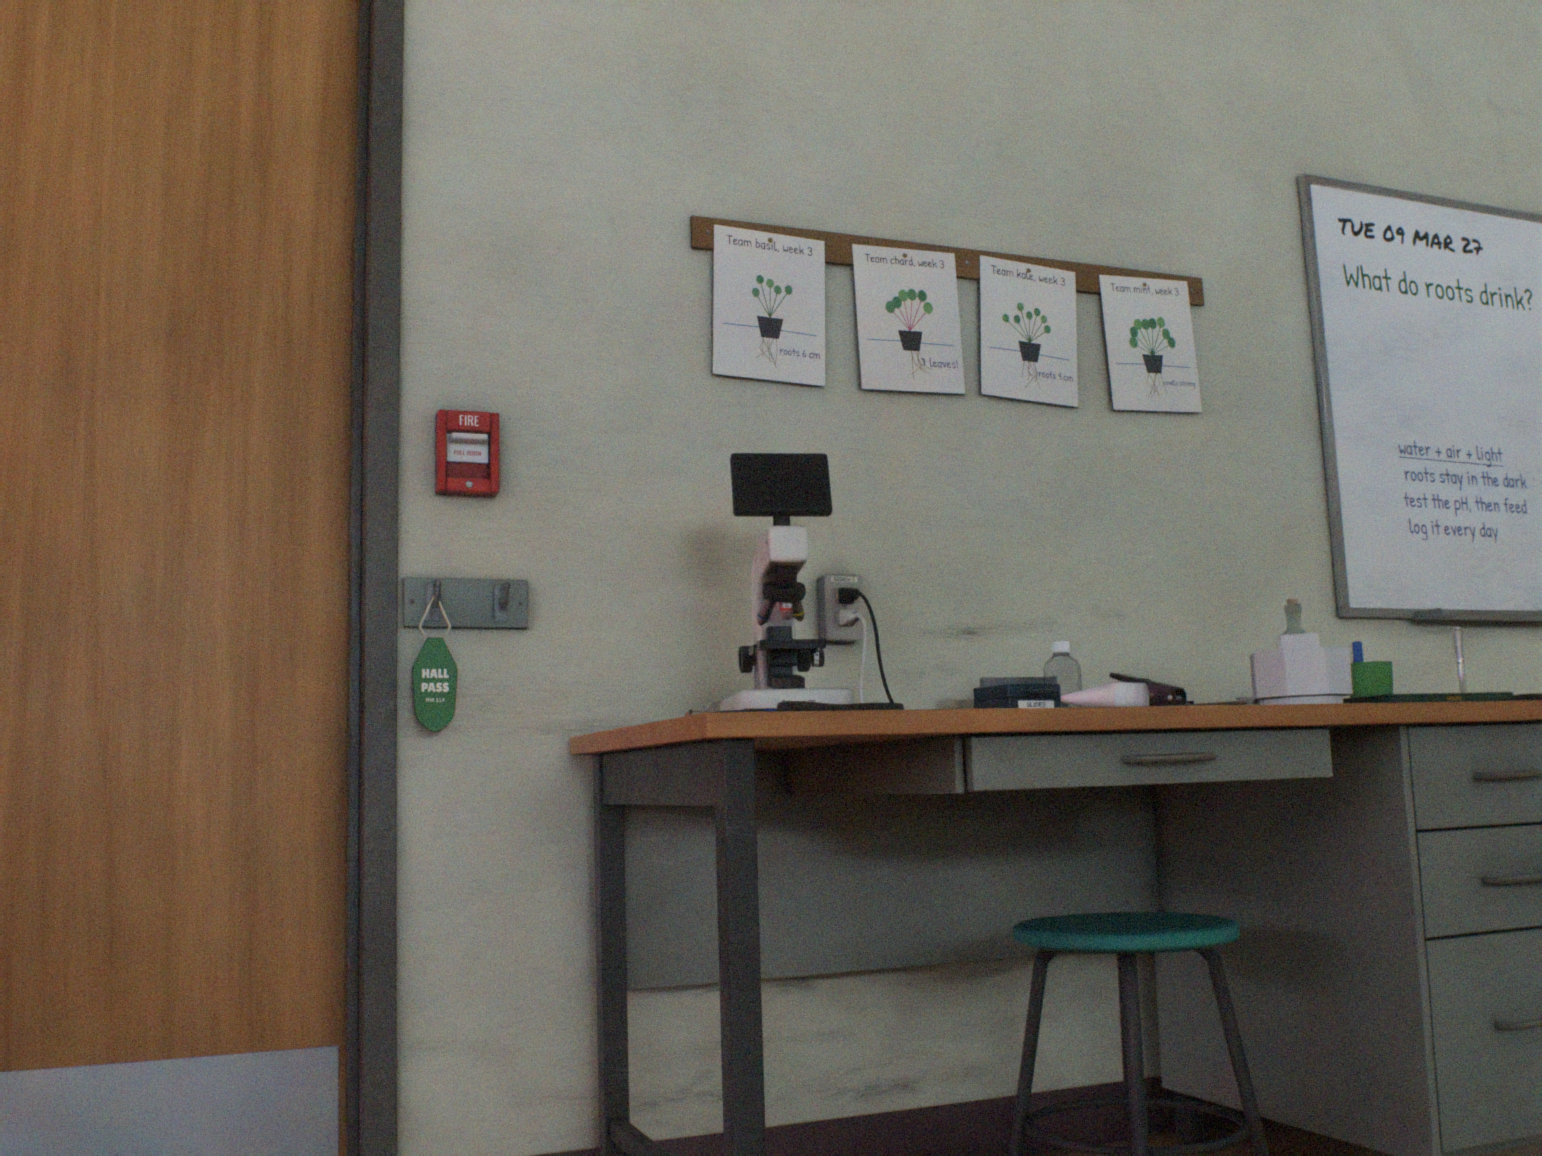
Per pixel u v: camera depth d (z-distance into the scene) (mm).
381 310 2321
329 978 2263
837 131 2697
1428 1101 1994
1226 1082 2402
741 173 2610
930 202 2750
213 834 2232
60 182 2286
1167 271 2936
